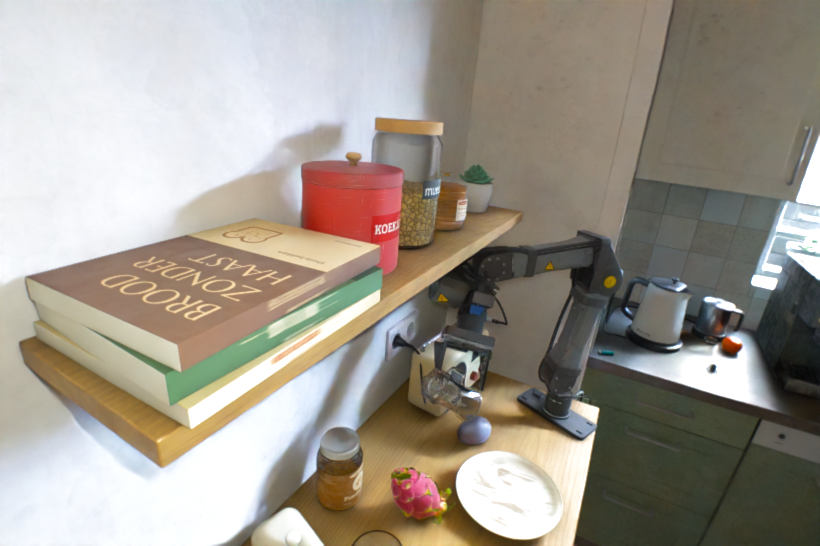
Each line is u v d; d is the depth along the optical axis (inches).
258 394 12.76
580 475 33.50
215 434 22.18
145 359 10.33
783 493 46.87
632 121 36.55
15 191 12.36
